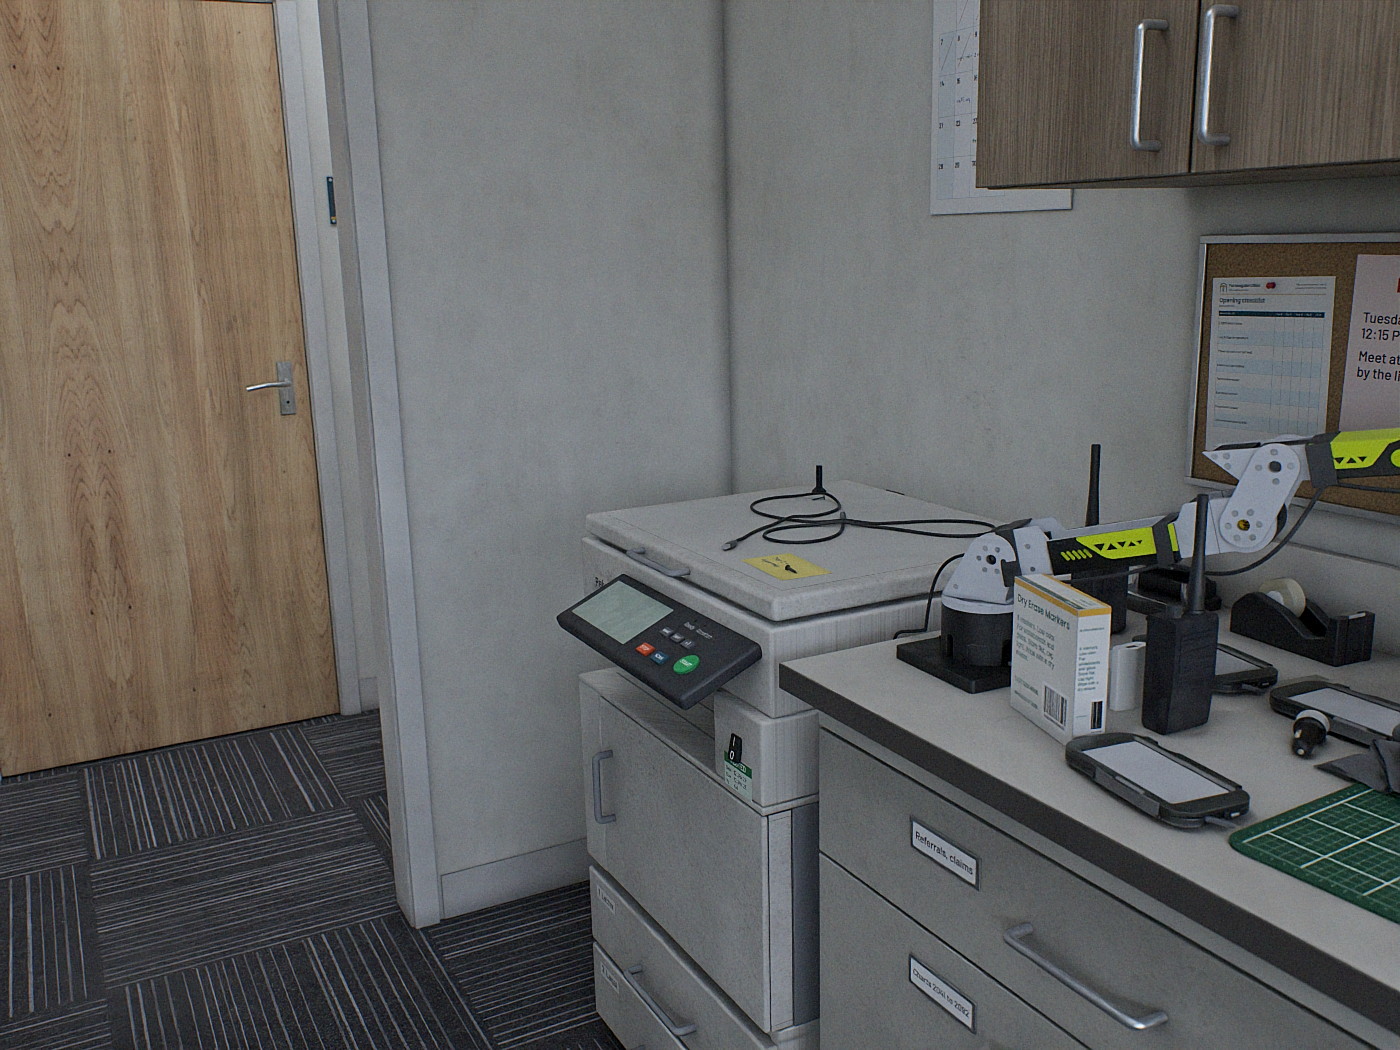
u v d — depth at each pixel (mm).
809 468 2514
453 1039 2274
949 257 2057
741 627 1589
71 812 3238
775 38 2422
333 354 3641
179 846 3038
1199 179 1323
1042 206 1852
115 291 3349
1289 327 1508
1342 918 902
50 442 3346
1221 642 1500
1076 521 1880
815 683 1404
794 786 1587
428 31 2319
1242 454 1210
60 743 3501
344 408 3686
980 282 1999
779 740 1562
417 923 2642
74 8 3183
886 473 2287
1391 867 965
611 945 2108
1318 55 1071
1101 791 1114
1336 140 1066
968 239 2010
